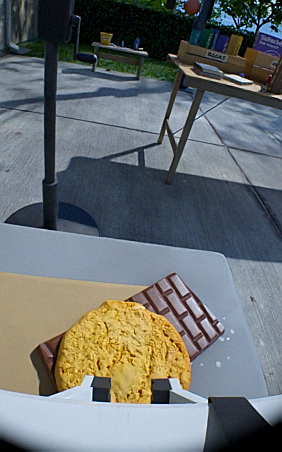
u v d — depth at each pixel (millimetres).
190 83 1274
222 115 3349
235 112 3623
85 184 1561
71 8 598
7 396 79
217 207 1627
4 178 1461
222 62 1720
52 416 70
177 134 2493
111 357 172
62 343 178
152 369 170
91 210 1382
